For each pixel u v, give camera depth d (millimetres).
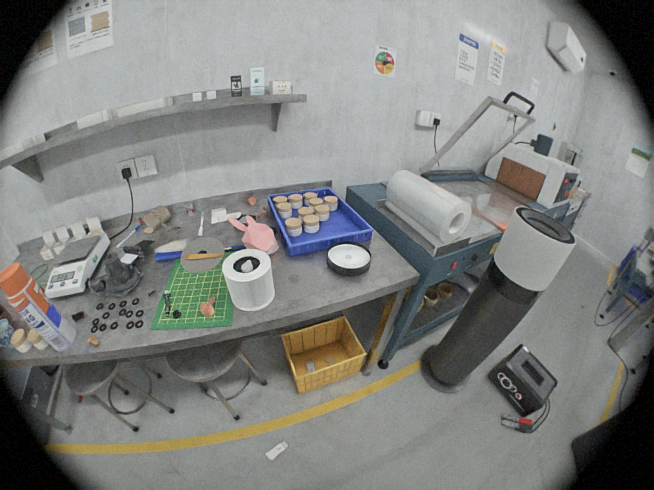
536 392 731
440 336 1279
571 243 470
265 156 986
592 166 2004
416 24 827
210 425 814
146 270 624
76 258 529
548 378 775
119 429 670
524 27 961
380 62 902
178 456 658
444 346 964
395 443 788
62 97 470
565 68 1326
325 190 1076
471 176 1370
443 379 980
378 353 954
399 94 1033
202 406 884
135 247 680
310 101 917
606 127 1632
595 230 2129
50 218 659
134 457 588
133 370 955
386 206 915
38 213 615
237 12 599
